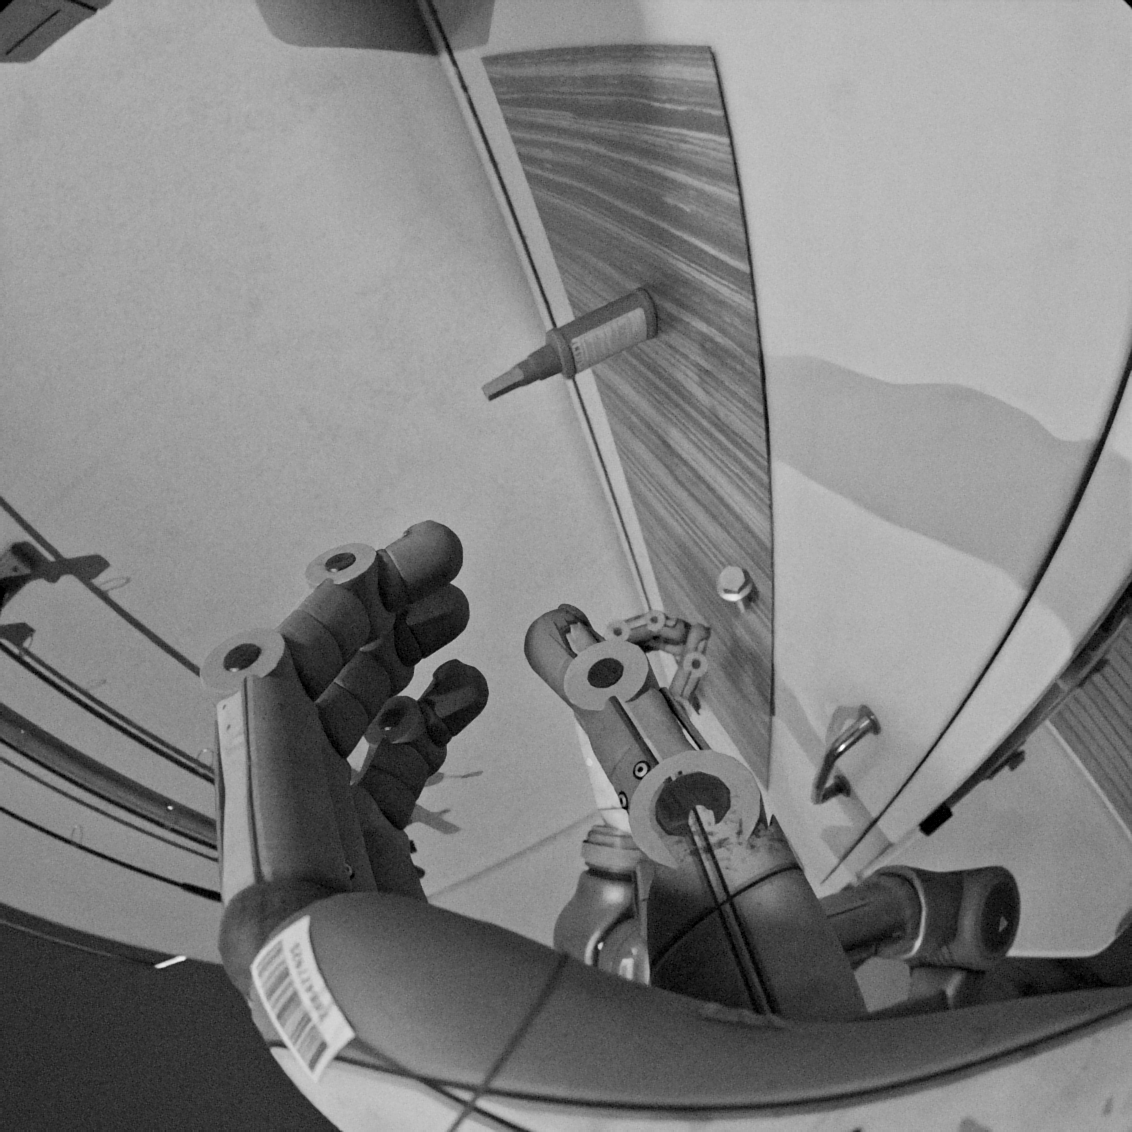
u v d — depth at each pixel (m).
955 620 0.225
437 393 0.628
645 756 0.107
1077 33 0.050
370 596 0.115
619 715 0.115
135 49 0.257
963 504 0.188
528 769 1.306
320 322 0.517
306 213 0.440
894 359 0.184
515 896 1.587
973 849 1.286
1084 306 0.100
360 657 0.126
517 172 0.409
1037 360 0.124
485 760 1.199
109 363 0.435
